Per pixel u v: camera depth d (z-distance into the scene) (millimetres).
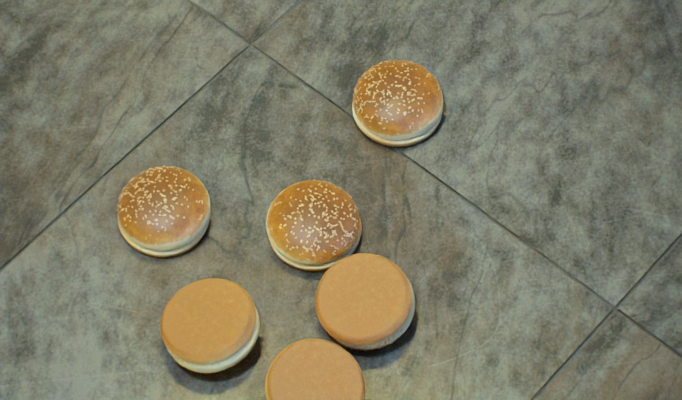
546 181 2282
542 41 2396
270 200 2271
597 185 2279
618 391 2129
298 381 2073
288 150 2310
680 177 2284
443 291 2202
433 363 2151
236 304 2125
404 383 2138
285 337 2171
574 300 2194
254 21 2417
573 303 2191
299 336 2172
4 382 2143
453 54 2386
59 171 2297
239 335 2098
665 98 2347
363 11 2424
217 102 2350
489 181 2283
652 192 2272
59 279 2215
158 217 2199
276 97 2353
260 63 2381
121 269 2222
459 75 2368
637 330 2171
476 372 2145
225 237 2244
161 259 2229
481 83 2362
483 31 2405
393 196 2273
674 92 2352
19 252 2238
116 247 2238
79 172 2296
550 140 2314
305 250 2184
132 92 2359
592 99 2347
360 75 2370
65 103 2351
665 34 2401
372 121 2285
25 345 2168
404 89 2290
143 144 2317
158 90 2361
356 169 2294
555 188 2277
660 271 2213
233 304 2125
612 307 2192
